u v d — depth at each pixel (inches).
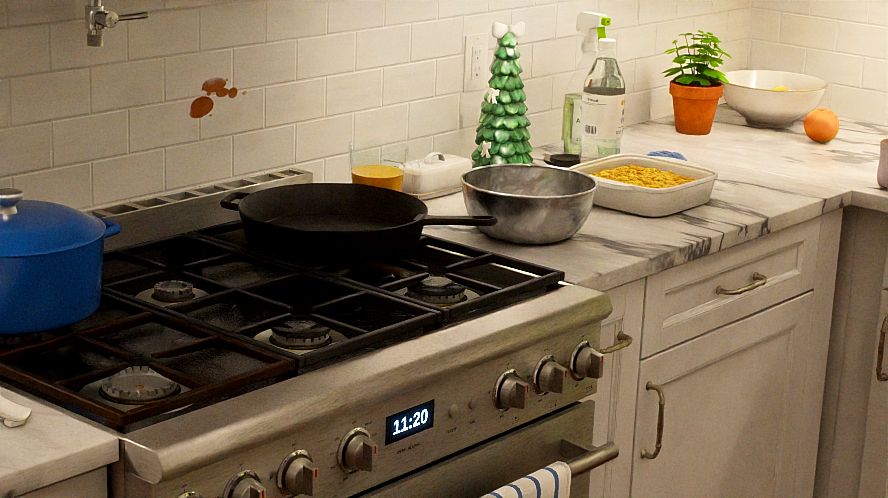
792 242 130.61
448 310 99.83
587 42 140.90
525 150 132.83
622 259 113.85
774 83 161.84
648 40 154.28
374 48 127.18
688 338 121.85
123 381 91.04
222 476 84.58
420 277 105.93
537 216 113.81
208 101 115.80
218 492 84.60
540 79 143.36
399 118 130.94
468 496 100.59
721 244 121.23
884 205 133.30
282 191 116.69
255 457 86.09
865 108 160.66
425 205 113.28
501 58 131.53
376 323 103.05
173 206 112.49
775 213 126.89
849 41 160.45
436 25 131.93
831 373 141.45
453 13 133.15
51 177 107.27
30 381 86.87
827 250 135.46
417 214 114.32
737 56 166.47
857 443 141.09
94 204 110.31
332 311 104.90
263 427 85.15
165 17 111.50
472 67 135.83
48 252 91.57
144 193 113.29
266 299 100.30
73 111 107.49
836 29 161.09
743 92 154.18
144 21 110.26
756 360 130.89
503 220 114.41
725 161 142.57
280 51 119.96
